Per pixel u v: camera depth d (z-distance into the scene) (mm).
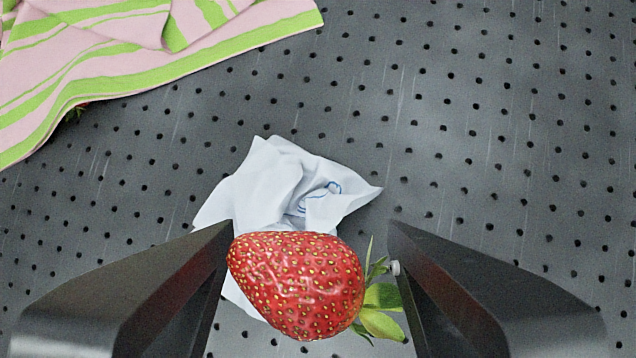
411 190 387
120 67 445
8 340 410
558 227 361
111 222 421
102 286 86
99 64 440
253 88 432
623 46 388
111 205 425
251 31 444
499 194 375
